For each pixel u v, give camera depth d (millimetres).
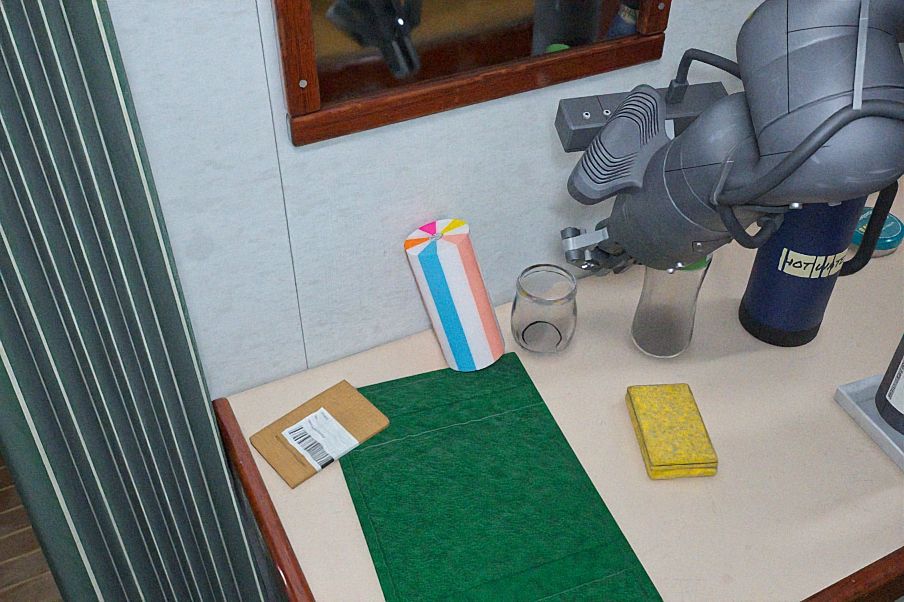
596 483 850
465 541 795
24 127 618
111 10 654
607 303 1051
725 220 475
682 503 833
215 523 990
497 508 822
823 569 780
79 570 847
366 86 780
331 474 857
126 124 598
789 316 967
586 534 801
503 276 1022
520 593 756
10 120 569
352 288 926
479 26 797
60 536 817
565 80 868
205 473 941
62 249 668
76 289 695
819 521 818
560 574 770
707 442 859
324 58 746
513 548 790
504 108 877
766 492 843
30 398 707
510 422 903
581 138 619
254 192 803
